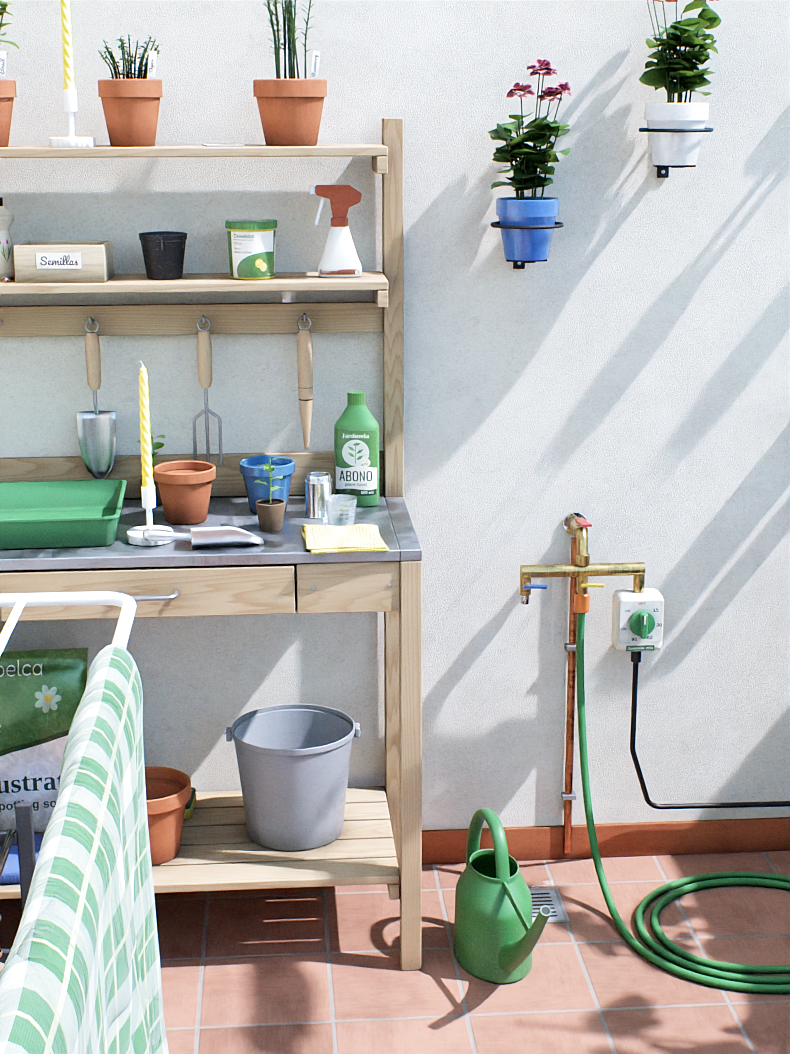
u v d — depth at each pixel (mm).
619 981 3154
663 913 3416
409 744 3069
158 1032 987
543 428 3406
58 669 3291
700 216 3318
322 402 3355
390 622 3433
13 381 3293
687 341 3383
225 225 3120
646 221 3311
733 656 3574
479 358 3357
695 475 3459
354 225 3267
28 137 3173
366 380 3350
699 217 3318
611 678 3564
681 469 3454
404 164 3244
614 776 3626
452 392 3371
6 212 3113
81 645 3449
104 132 3182
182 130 3193
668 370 3396
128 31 3137
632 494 3459
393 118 3167
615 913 3372
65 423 3324
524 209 3129
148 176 3210
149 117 3036
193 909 3436
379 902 3464
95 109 3170
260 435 3362
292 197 3243
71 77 3008
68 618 2952
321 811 3239
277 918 3398
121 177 3207
